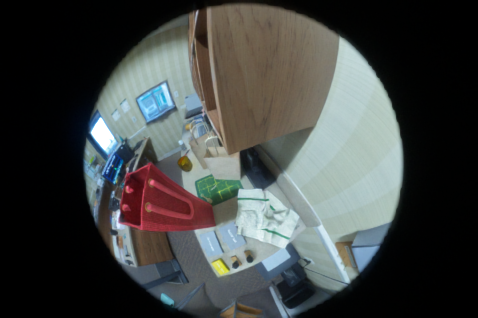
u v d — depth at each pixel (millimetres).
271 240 282
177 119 1396
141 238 347
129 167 675
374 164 53
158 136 1358
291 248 482
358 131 77
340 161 143
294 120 124
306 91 85
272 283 464
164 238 701
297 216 342
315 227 252
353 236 82
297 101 95
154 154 1538
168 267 441
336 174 162
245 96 67
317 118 157
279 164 408
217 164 369
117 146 549
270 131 118
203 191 435
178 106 1228
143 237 383
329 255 157
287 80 65
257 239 303
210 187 450
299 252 446
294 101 93
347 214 126
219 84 50
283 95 80
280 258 439
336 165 157
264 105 82
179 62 622
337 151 145
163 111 1101
